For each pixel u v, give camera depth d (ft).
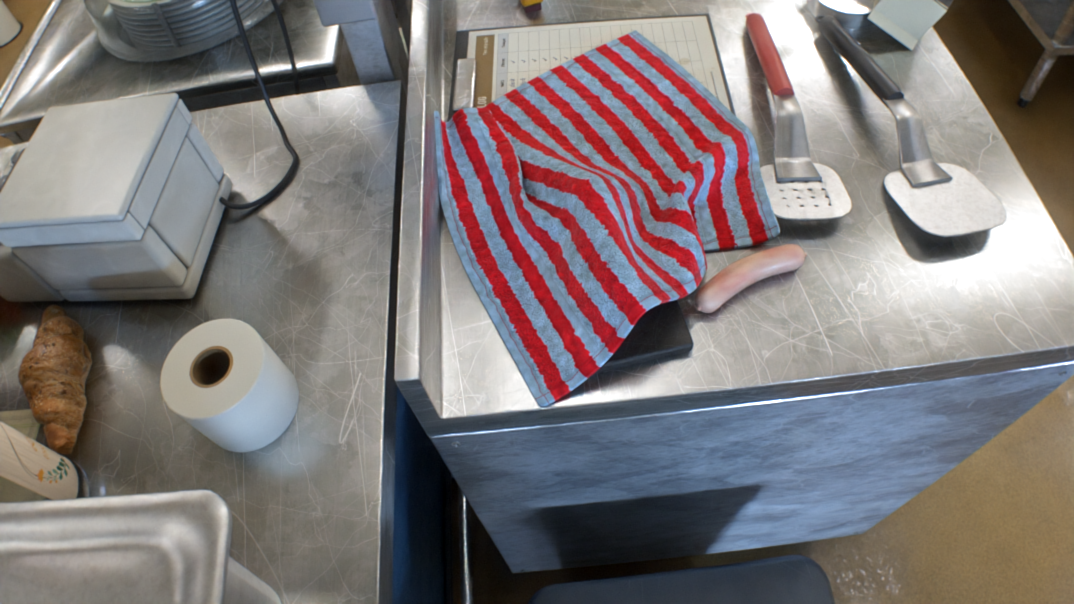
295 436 1.839
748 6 2.736
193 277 2.094
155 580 1.174
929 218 2.023
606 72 2.543
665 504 2.840
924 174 2.147
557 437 2.078
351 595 1.601
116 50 3.056
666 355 1.911
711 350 1.926
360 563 1.641
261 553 1.674
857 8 2.678
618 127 2.382
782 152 2.246
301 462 1.797
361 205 2.260
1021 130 5.959
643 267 1.885
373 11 2.237
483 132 2.375
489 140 2.362
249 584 1.394
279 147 2.455
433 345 1.908
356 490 1.742
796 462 2.488
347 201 2.276
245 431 1.730
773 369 1.875
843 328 1.919
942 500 4.318
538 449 2.158
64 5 3.372
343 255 2.155
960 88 2.386
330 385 1.912
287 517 1.719
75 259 1.925
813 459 2.476
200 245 2.141
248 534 1.703
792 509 3.118
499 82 2.591
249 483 1.778
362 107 2.523
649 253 1.980
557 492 2.575
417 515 3.363
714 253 2.099
